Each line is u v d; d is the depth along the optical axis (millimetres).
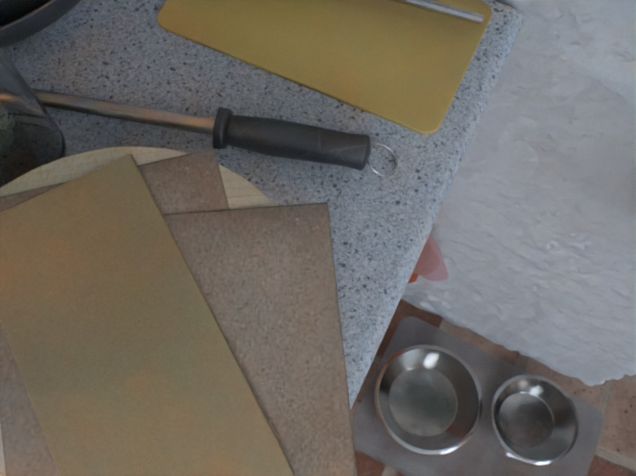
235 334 359
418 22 491
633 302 866
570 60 535
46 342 356
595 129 596
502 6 502
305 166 450
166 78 477
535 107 607
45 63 481
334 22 491
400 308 1333
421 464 1222
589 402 1265
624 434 1243
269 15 493
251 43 484
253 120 434
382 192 443
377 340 410
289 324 361
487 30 493
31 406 346
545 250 849
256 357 354
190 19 492
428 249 928
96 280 369
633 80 523
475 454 1229
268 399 345
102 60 482
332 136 429
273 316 363
